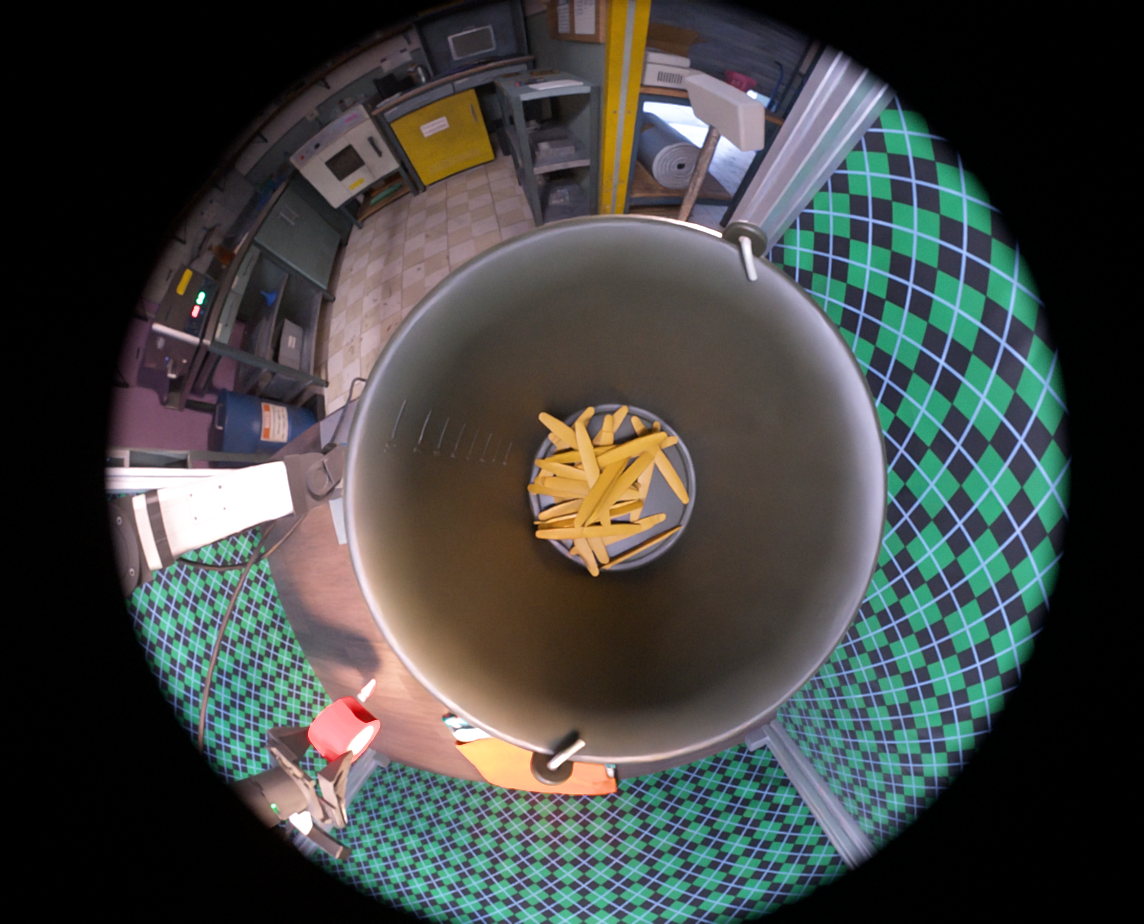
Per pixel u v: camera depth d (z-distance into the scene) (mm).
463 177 1080
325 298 986
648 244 113
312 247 722
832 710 176
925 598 89
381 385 105
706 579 238
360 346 1053
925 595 89
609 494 294
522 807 256
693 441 311
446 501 169
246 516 111
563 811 248
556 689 139
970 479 55
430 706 329
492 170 1080
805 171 78
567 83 257
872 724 94
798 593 140
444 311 110
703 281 126
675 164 687
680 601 235
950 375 61
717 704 117
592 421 333
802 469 163
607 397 317
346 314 1059
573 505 313
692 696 130
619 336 195
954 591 58
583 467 293
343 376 1050
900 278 73
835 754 127
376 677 330
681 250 113
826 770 124
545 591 243
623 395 311
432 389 130
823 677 217
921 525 105
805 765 172
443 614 131
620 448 283
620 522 331
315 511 337
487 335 137
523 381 204
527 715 114
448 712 329
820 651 103
